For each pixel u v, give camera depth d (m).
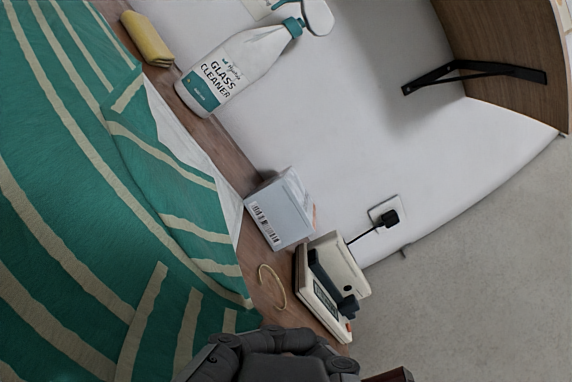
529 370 0.148
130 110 0.181
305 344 0.100
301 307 0.315
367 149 0.436
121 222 0.130
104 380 0.066
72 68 0.124
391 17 0.297
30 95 0.082
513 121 0.370
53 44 0.103
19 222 0.064
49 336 0.055
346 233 0.548
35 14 0.078
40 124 0.089
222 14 0.305
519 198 0.396
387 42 0.324
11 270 0.051
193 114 0.317
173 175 0.194
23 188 0.071
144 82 0.228
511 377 0.170
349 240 0.560
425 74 0.346
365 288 0.413
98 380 0.063
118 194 0.137
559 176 0.307
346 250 0.379
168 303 0.131
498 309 0.287
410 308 0.438
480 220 0.459
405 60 0.339
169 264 0.151
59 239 0.084
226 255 0.222
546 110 0.157
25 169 0.074
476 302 0.336
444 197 0.494
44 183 0.085
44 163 0.088
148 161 0.166
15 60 0.066
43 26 0.090
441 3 0.242
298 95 0.385
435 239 0.526
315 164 0.455
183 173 0.222
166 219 0.160
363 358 0.414
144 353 0.095
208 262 0.174
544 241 0.278
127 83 0.191
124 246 0.124
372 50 0.335
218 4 0.294
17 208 0.064
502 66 0.205
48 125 0.095
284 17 0.311
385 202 0.493
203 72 0.282
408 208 0.511
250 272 0.249
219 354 0.071
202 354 0.068
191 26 0.313
